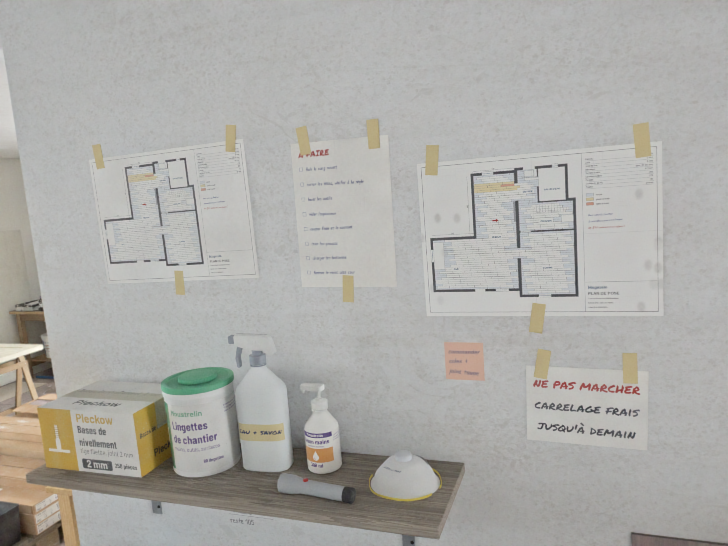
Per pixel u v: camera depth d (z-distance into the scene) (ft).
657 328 3.372
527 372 3.661
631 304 3.394
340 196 3.898
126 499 5.000
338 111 3.815
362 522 3.335
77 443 4.173
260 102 3.993
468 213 3.629
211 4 4.001
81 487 4.055
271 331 4.249
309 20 3.784
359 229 3.889
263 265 4.185
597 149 3.325
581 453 3.632
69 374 4.995
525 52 3.378
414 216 3.753
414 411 3.968
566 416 3.622
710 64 3.082
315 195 3.958
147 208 4.442
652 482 3.516
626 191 3.309
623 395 3.488
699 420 3.373
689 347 3.330
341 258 3.966
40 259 4.900
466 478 3.917
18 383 16.754
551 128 3.395
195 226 4.322
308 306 4.115
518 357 3.670
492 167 3.536
